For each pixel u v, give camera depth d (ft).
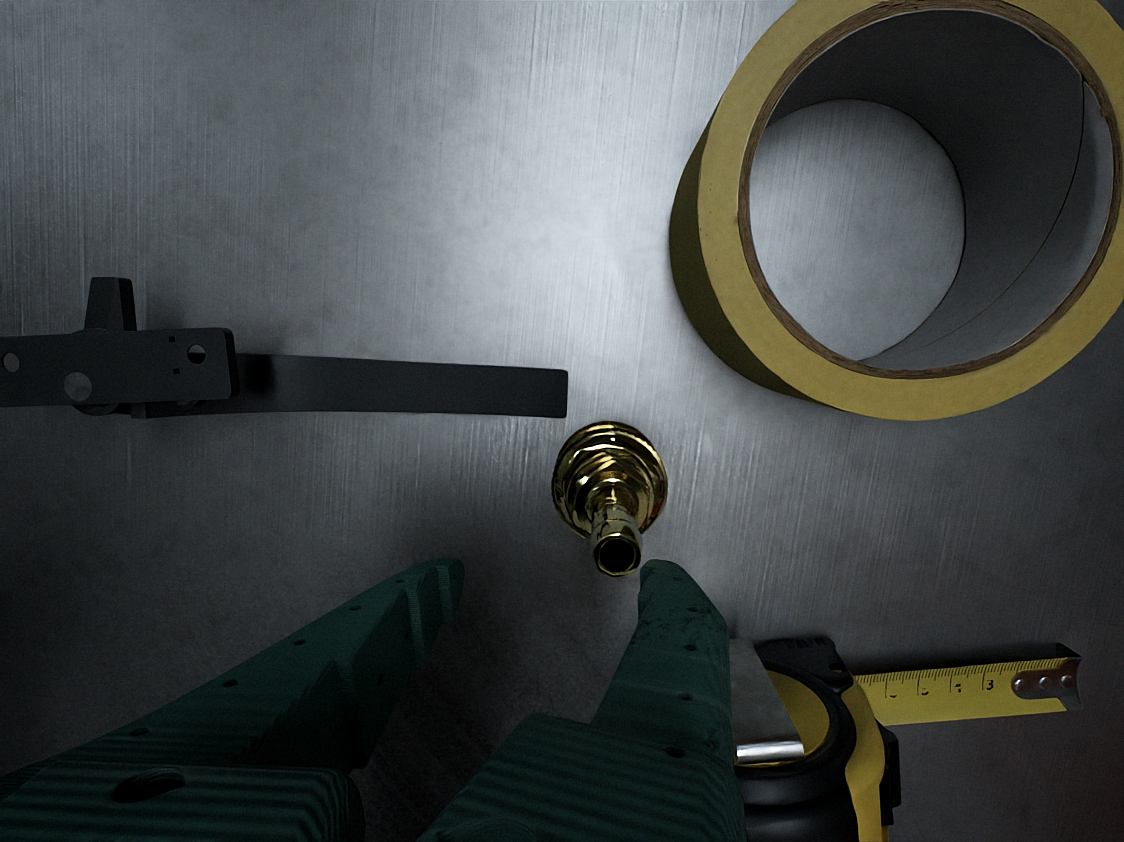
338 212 0.593
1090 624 0.620
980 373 0.434
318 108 0.580
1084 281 0.423
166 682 0.674
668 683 0.223
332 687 0.242
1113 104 0.406
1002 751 0.643
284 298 0.607
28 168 0.600
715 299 0.442
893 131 0.562
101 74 0.584
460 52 0.568
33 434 0.639
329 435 0.626
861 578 0.623
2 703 0.686
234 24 0.573
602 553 0.394
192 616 0.661
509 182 0.582
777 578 0.627
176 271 0.608
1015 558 0.613
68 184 0.601
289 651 0.254
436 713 0.665
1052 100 0.434
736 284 0.433
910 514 0.612
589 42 0.562
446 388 0.592
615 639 0.644
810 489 0.612
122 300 0.524
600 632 0.644
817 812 0.422
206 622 0.661
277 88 0.579
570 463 0.532
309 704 0.225
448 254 0.595
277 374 0.592
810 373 0.439
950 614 0.625
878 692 0.609
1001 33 0.416
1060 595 0.617
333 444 0.627
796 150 0.567
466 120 0.576
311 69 0.576
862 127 0.562
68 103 0.589
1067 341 0.429
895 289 0.581
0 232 0.610
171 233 0.603
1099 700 0.631
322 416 0.623
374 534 0.639
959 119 0.519
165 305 0.614
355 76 0.575
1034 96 0.444
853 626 0.631
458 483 0.627
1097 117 0.411
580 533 0.545
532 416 0.579
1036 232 0.479
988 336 0.465
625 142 0.573
